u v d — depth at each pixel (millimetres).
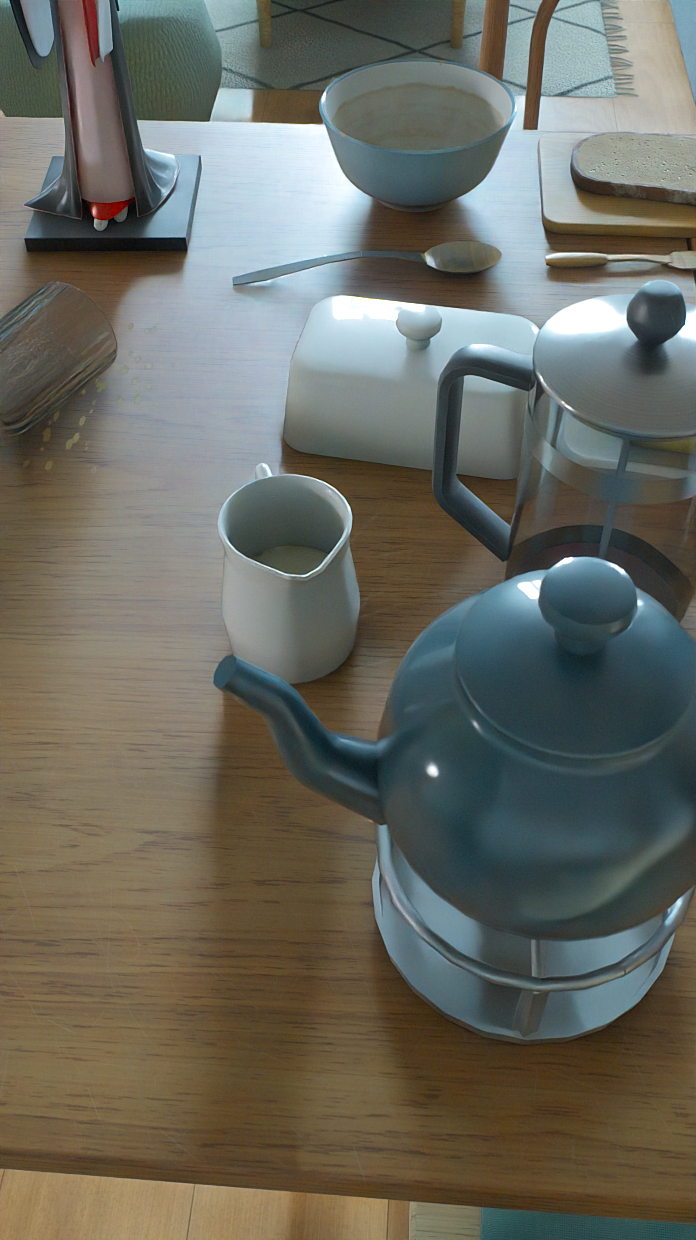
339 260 852
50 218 900
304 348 715
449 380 552
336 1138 473
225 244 895
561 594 372
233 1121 477
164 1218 1141
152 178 903
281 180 955
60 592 666
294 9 2918
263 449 743
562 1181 461
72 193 886
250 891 544
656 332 485
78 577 674
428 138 959
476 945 521
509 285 855
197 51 2294
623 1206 458
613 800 381
